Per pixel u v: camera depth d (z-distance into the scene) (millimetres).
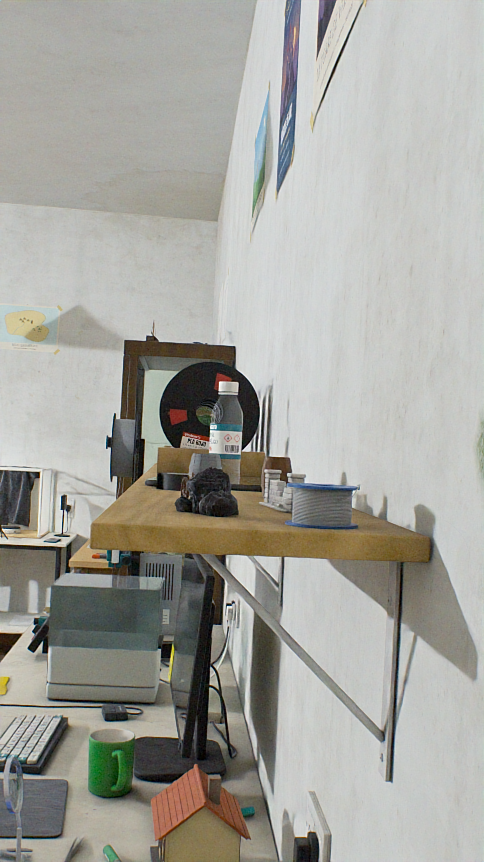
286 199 1683
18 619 5445
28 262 5768
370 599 802
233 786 1572
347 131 1046
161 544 601
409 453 693
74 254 5790
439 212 642
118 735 1563
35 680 2189
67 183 5210
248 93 3105
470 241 567
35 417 5760
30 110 4046
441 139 645
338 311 1048
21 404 5755
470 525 541
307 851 939
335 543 610
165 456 1574
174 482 1033
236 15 2999
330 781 944
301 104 1518
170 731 1857
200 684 1441
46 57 3450
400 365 736
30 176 5116
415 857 614
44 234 5777
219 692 1637
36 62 3504
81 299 5791
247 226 2787
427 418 648
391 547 612
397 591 691
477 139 562
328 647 1000
